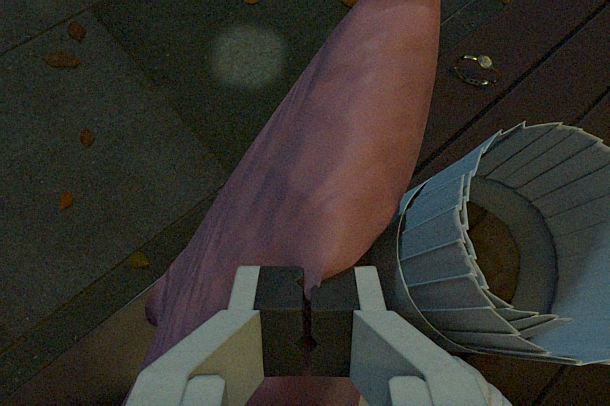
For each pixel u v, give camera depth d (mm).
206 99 1187
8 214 1023
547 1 699
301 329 88
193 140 1152
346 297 88
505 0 1475
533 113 639
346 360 91
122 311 469
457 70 614
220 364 77
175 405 64
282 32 1284
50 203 1047
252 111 1204
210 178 1136
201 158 1145
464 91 625
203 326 80
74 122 1105
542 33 681
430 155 591
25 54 1123
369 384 86
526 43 669
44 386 439
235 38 1249
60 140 1087
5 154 1054
